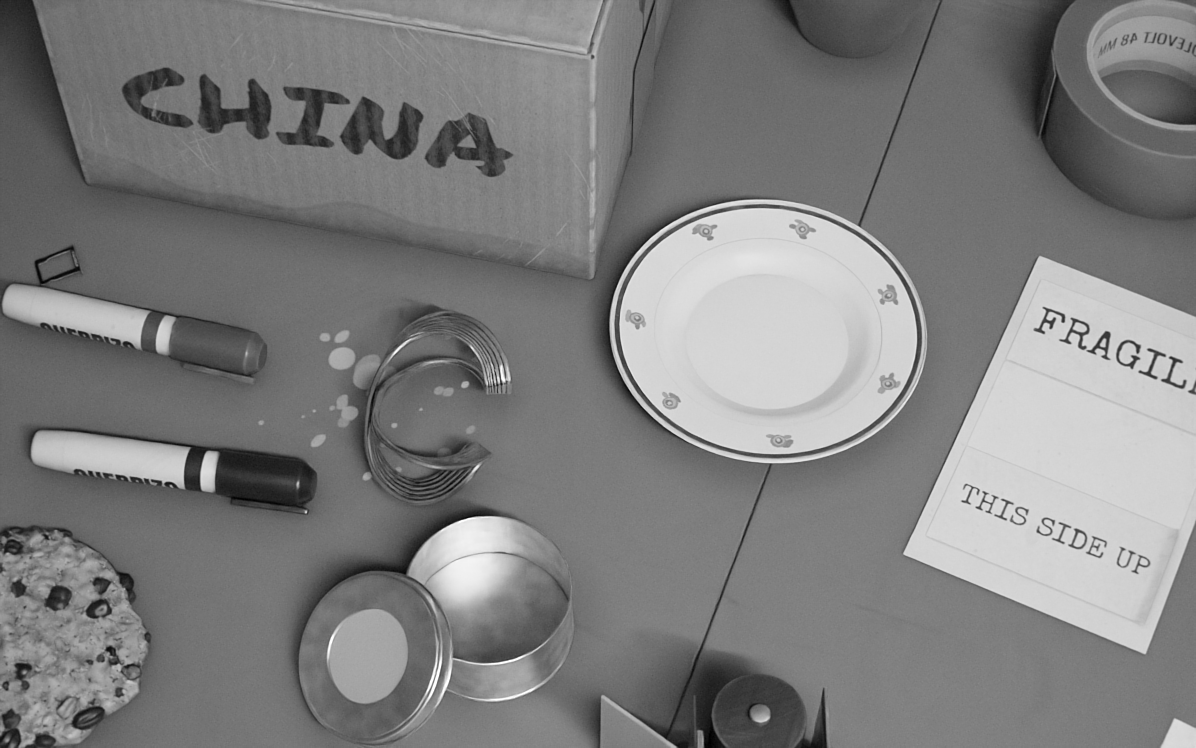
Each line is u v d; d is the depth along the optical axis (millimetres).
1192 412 914
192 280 956
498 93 861
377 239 968
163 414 915
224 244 967
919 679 844
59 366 929
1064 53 972
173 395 921
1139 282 956
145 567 872
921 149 1000
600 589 867
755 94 1019
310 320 943
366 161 919
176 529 882
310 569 872
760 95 1019
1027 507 887
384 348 935
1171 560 873
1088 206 981
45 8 882
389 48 853
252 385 924
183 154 947
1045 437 907
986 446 905
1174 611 860
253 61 880
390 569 872
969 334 939
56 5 879
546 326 942
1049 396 919
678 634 856
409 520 885
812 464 901
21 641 835
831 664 848
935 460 902
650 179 989
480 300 950
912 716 834
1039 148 1001
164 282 955
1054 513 885
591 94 849
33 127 1008
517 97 860
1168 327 940
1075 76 964
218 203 973
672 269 942
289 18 852
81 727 819
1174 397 919
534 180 903
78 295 933
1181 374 926
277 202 961
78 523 884
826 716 773
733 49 1036
